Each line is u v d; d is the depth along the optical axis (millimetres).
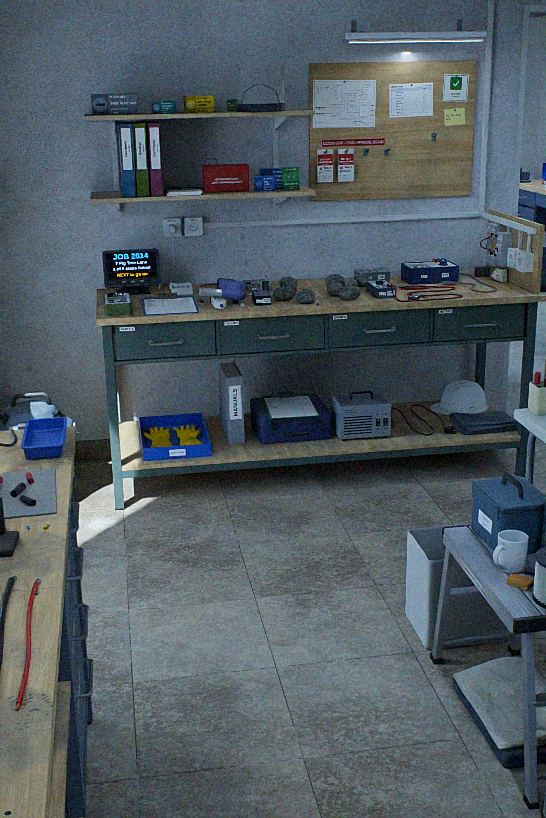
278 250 4730
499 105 4689
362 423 4465
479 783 2579
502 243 4496
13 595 1735
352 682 3025
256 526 4109
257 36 4416
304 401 4625
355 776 2614
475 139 4720
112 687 3023
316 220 4699
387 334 4251
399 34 4347
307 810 2494
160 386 4843
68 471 2294
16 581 1785
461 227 4844
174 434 4607
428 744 2735
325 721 2842
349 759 2680
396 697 2947
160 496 4429
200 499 4389
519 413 3207
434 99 4618
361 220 4735
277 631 3315
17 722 1386
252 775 2625
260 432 4453
